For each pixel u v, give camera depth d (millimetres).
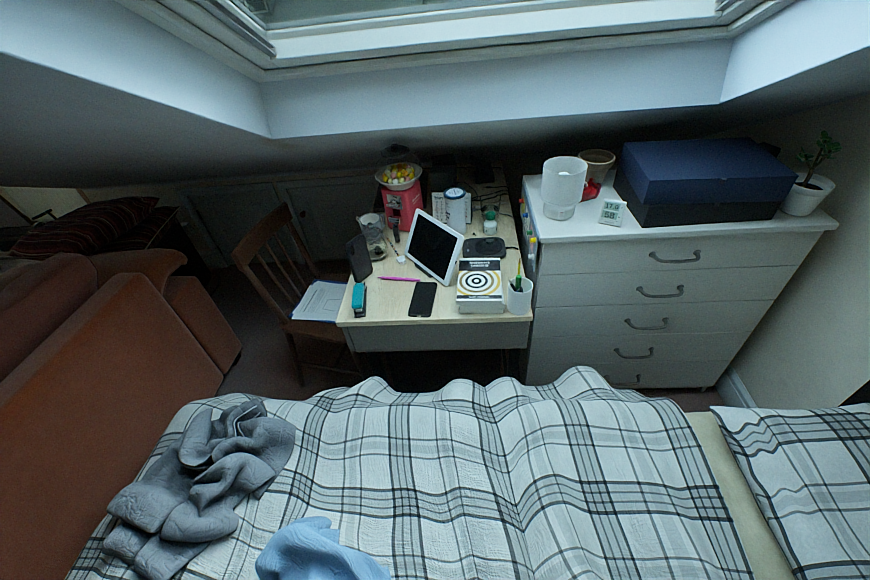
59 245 1606
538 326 1379
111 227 1725
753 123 1393
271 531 852
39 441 1072
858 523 740
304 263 2621
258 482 911
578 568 714
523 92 1076
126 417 1345
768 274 1166
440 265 1222
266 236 1480
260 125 1119
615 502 843
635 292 1244
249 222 2430
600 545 787
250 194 2288
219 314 1842
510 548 773
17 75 558
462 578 770
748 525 822
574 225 1128
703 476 858
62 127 870
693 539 741
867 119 989
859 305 1032
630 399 1120
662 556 734
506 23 940
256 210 2366
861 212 1016
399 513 871
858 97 1009
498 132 1320
